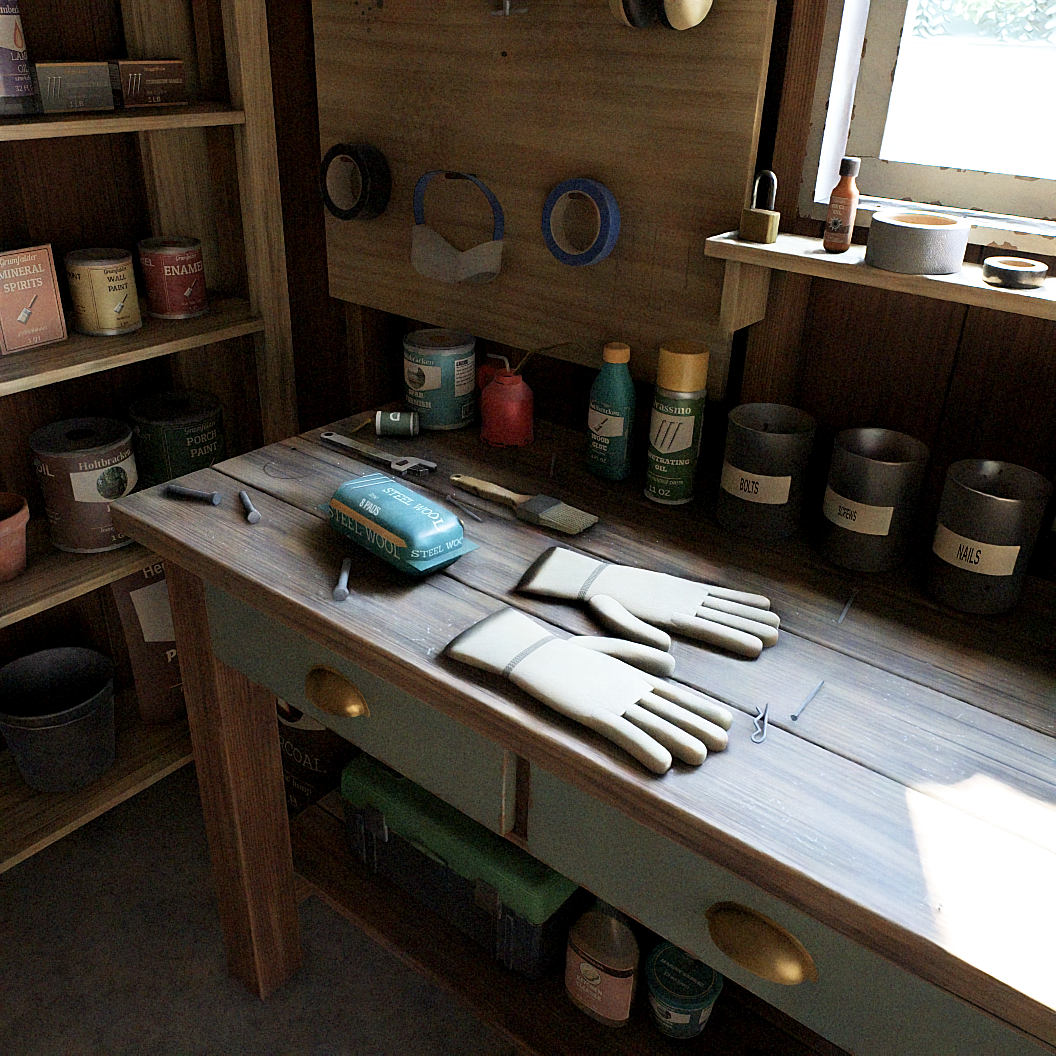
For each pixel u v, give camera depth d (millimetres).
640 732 845
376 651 984
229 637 1228
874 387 1295
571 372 1601
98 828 1935
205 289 1813
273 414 1884
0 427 1896
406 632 1005
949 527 1056
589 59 1278
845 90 1152
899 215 1085
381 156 1547
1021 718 911
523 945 1379
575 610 1051
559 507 1234
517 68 1350
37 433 1743
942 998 732
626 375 1286
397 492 1129
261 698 1390
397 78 1488
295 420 1931
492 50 1365
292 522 1209
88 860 1863
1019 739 883
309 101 1759
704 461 1501
